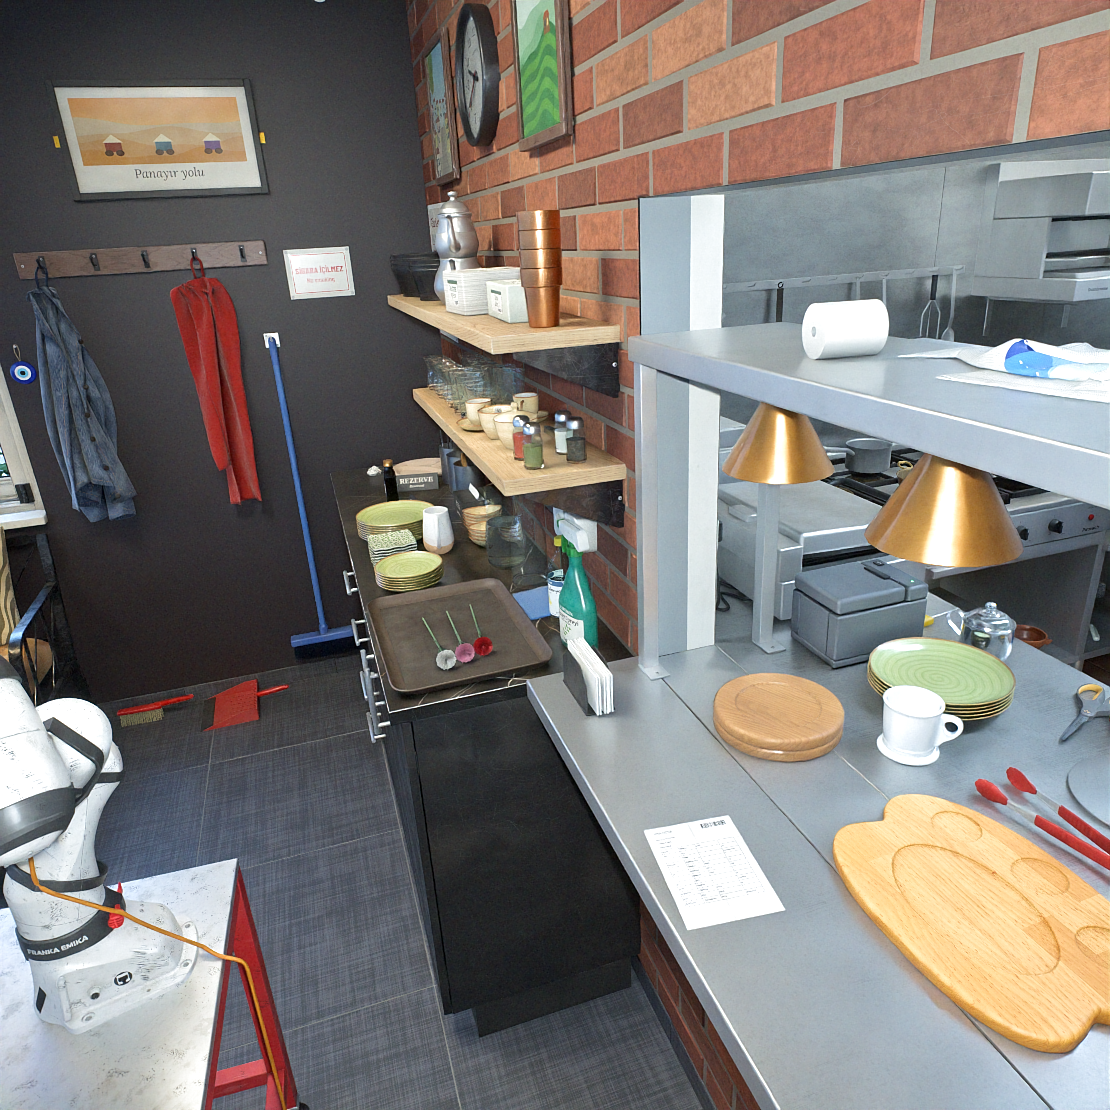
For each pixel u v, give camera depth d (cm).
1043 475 61.2
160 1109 101.3
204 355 279.8
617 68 125.3
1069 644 291.1
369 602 188.6
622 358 142.2
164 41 253.9
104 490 286.2
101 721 91.0
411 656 166.4
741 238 272.8
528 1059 178.4
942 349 102.5
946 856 102.6
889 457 286.8
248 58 262.2
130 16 249.2
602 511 152.5
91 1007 114.3
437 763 155.0
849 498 184.4
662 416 140.5
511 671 156.8
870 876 99.7
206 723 312.6
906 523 88.9
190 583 313.3
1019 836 104.7
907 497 89.7
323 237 286.9
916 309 304.3
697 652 158.5
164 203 268.5
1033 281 283.2
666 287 132.8
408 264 237.0
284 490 312.5
